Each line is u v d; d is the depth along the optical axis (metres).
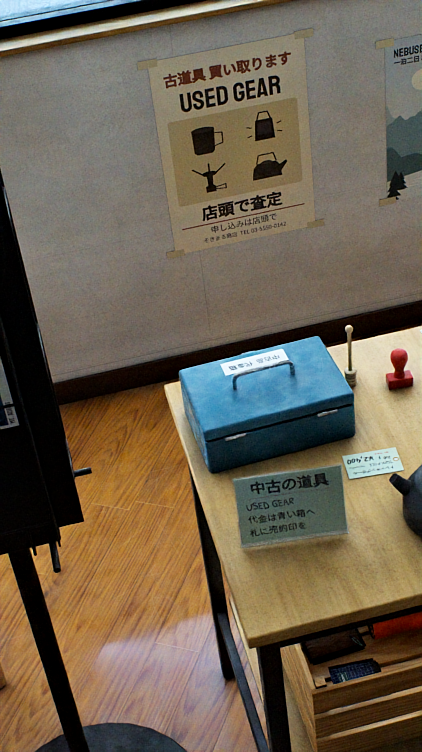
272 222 2.879
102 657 2.380
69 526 2.690
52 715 2.280
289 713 1.971
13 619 2.486
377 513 1.614
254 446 1.701
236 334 3.057
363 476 1.673
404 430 1.744
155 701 2.280
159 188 2.754
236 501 1.663
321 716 1.812
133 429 2.940
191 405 1.720
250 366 1.769
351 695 1.794
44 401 1.438
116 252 2.829
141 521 2.678
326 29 2.616
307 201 2.866
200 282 2.935
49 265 2.808
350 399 1.697
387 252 3.013
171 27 2.531
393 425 1.755
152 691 2.300
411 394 1.808
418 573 1.521
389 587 1.507
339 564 1.548
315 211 2.890
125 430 2.941
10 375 1.403
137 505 2.721
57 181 2.683
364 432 1.750
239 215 2.846
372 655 2.033
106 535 2.654
